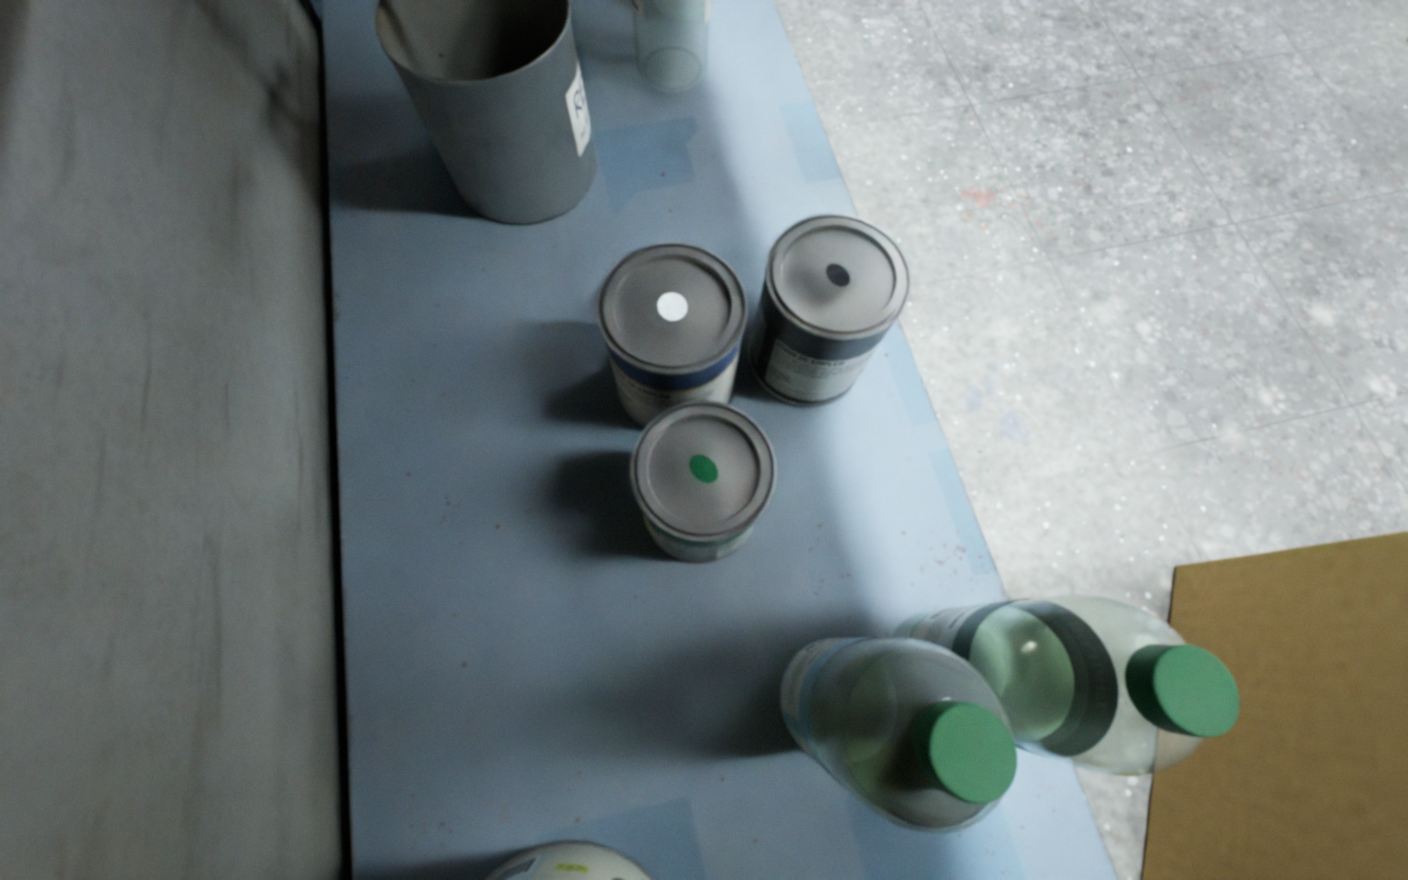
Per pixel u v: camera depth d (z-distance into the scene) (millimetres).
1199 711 228
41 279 302
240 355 445
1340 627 500
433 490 513
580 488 517
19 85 313
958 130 928
